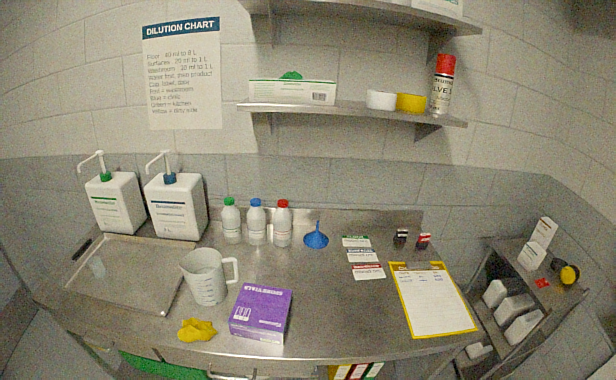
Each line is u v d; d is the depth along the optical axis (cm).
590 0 36.6
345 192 100.1
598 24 38.7
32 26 60.2
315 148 91.8
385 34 72.7
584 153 68.9
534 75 73.6
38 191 100.7
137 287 67.9
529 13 60.9
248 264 82.8
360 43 74.5
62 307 53.9
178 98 82.5
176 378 94.6
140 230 94.6
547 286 69.5
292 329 61.1
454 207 103.7
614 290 40.5
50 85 75.6
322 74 79.7
